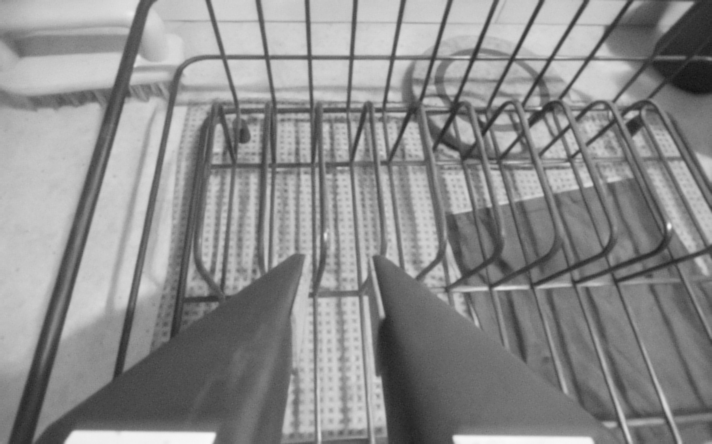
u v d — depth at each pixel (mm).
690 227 303
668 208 311
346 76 361
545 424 50
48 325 130
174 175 303
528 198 307
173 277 263
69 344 243
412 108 234
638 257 207
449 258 281
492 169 319
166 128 230
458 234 287
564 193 310
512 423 50
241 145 317
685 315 269
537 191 312
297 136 324
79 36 317
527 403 54
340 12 383
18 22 262
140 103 333
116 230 280
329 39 382
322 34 385
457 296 269
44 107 326
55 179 296
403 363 63
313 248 255
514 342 254
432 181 196
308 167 289
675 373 251
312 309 259
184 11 373
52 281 261
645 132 346
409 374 60
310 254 277
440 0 377
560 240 188
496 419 51
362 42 383
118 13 268
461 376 59
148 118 327
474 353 65
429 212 298
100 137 165
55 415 225
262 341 67
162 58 307
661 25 419
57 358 239
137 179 299
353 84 357
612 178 320
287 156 314
